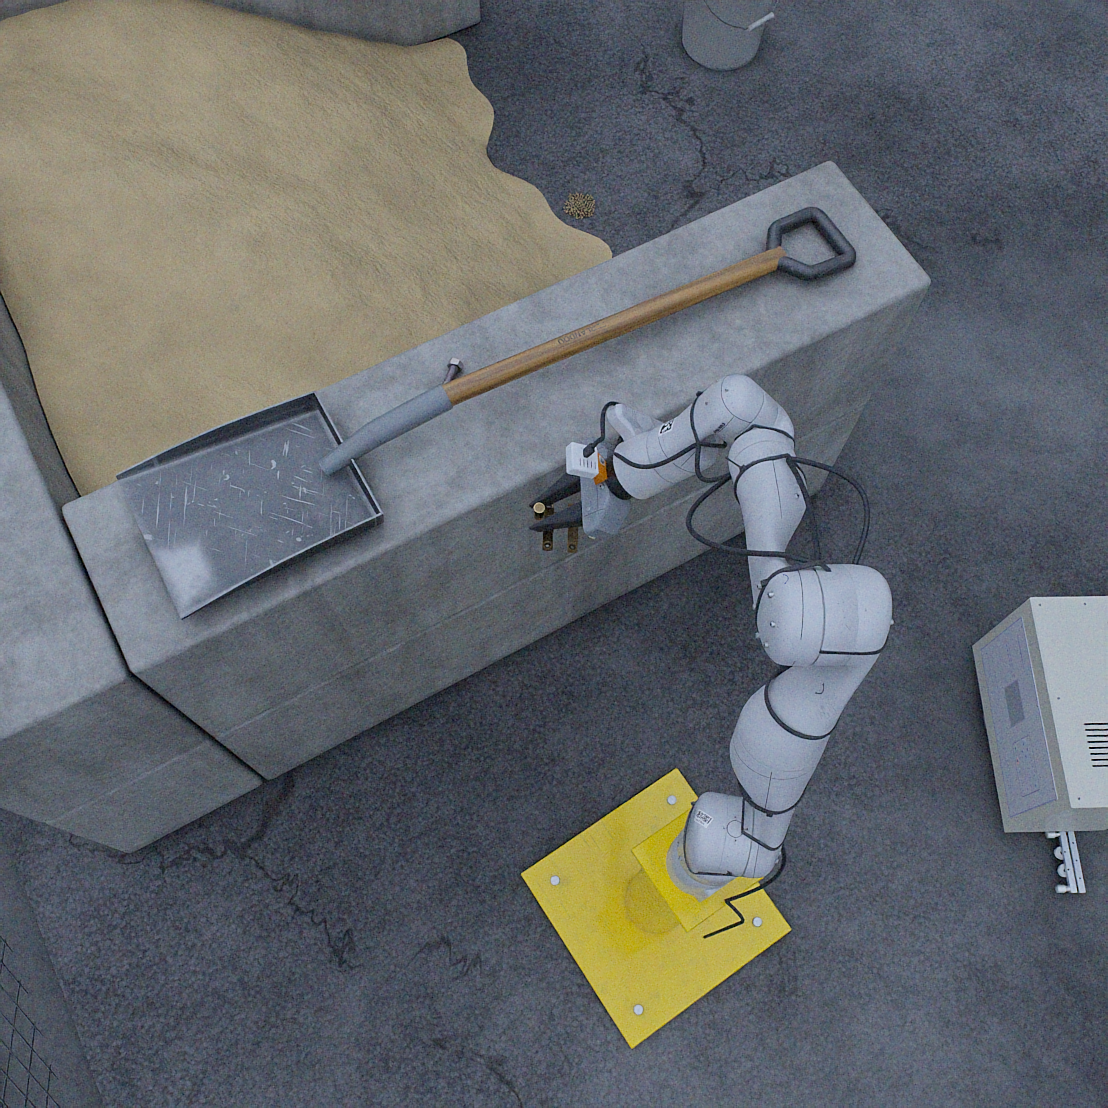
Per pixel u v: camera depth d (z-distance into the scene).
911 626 2.381
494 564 1.831
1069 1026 2.076
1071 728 1.947
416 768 2.237
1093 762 1.924
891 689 2.325
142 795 1.904
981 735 2.290
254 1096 1.999
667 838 1.554
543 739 2.266
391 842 2.179
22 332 2.029
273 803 2.203
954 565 2.439
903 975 2.105
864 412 2.586
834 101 2.959
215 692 1.684
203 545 1.529
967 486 2.516
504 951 2.105
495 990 2.078
